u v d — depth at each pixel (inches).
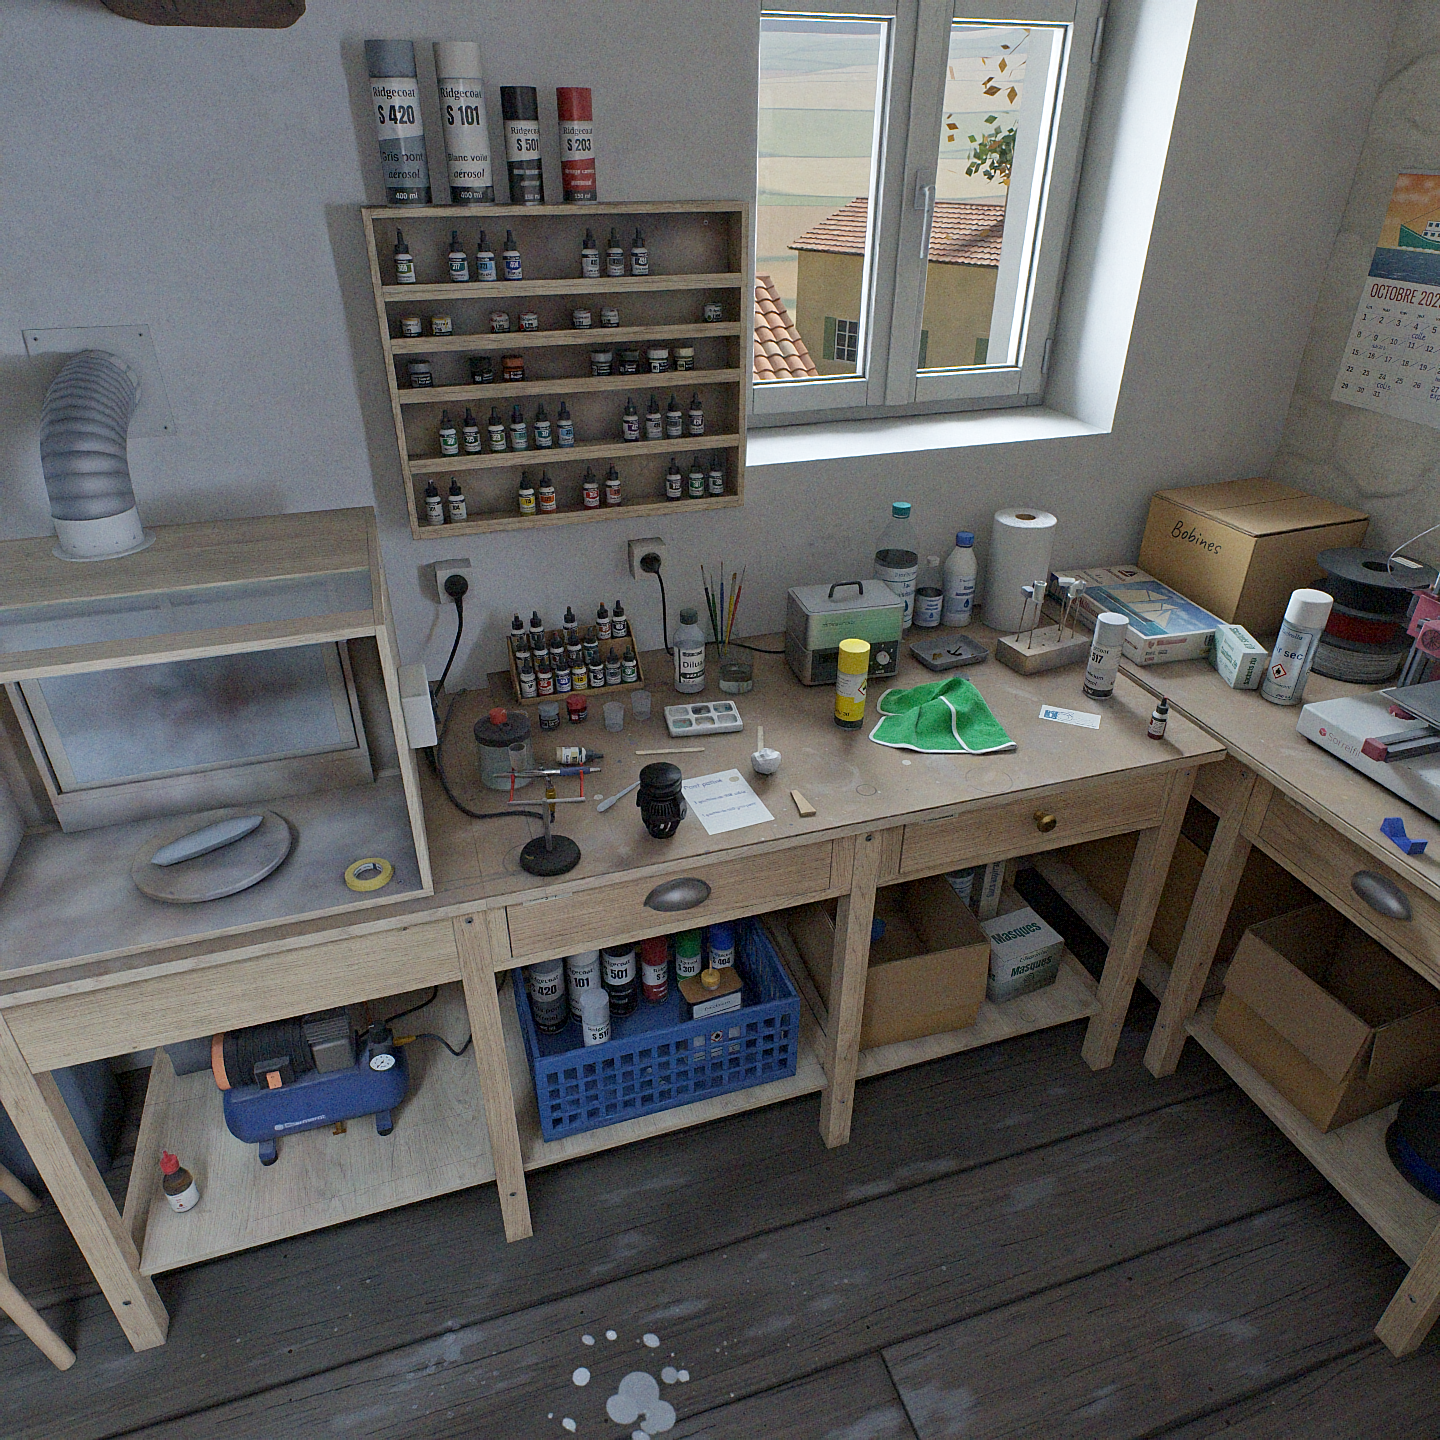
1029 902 100.51
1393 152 74.53
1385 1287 67.26
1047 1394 61.47
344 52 54.54
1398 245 74.83
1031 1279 67.57
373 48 52.94
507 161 57.99
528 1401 61.01
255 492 63.89
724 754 65.34
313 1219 63.92
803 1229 70.58
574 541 72.14
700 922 60.68
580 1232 70.30
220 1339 64.00
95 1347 63.56
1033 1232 70.46
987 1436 59.47
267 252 57.86
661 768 56.65
